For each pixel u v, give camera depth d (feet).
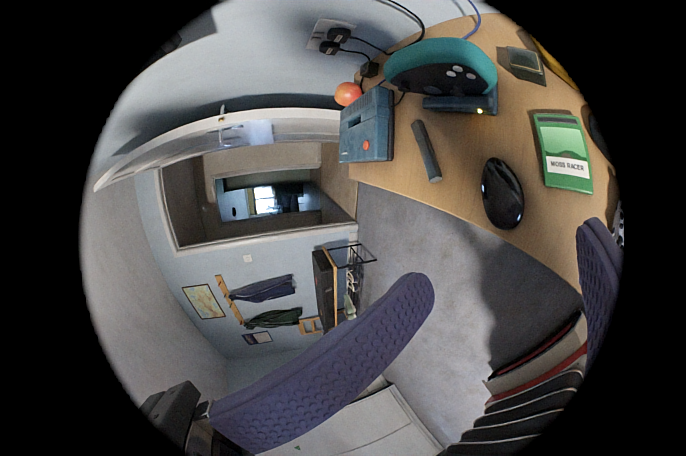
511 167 0.408
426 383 3.263
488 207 0.504
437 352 2.998
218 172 6.919
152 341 1.697
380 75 0.913
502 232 0.505
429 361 3.227
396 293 0.223
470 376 2.048
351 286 5.812
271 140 3.126
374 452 2.226
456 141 0.612
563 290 0.785
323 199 9.849
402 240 3.884
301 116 1.546
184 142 1.355
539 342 0.964
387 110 0.882
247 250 4.683
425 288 0.252
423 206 3.108
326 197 9.202
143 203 2.244
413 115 0.797
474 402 1.721
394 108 0.919
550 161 0.223
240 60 0.681
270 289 5.174
